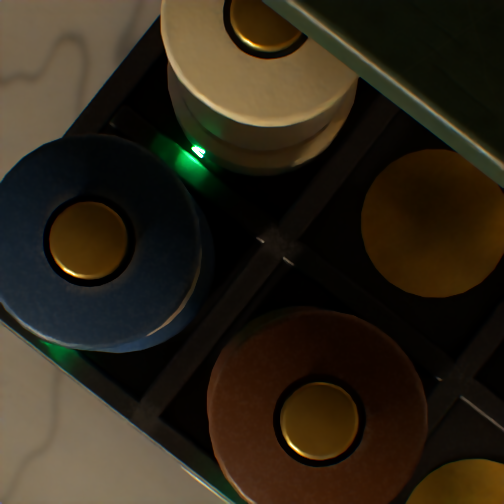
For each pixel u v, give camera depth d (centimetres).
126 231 51.6
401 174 68.6
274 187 68.6
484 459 68.0
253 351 52.0
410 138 68.7
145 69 67.8
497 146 35.8
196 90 52.5
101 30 71.0
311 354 51.9
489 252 68.4
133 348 63.9
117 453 70.1
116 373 68.1
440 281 68.3
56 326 52.0
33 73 70.9
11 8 71.0
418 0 35.9
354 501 51.8
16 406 70.1
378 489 51.8
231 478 51.9
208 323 67.2
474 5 35.9
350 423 51.2
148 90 68.7
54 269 52.2
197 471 66.9
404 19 35.9
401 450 51.9
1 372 70.2
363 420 52.1
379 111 67.8
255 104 52.4
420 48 35.8
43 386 70.2
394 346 52.2
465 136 35.8
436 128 36.8
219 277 68.3
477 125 35.8
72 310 51.9
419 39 35.9
